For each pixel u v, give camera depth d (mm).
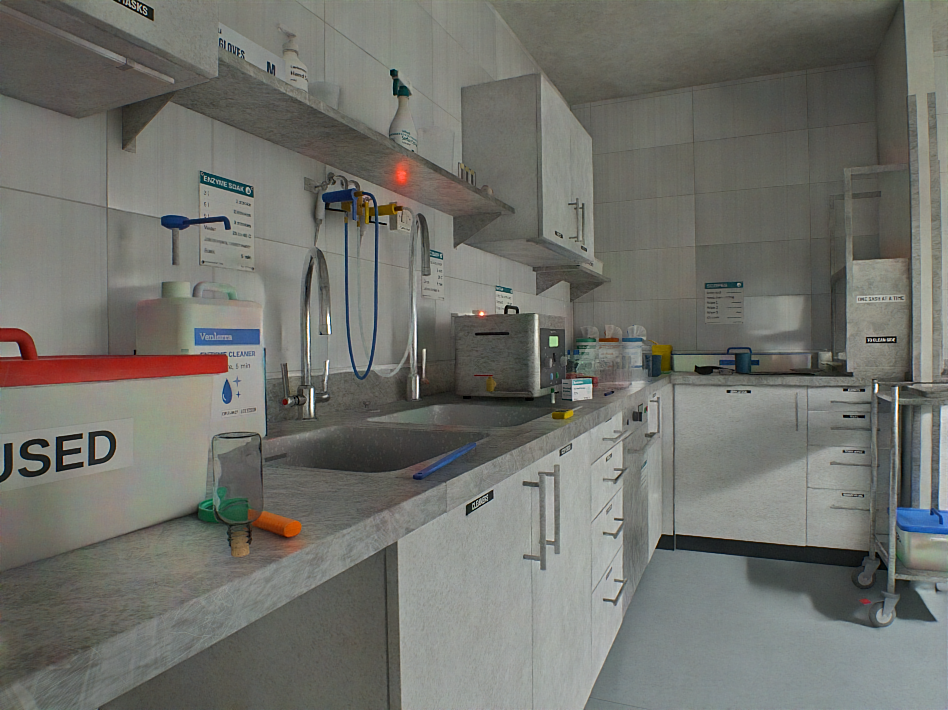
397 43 1885
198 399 624
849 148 3154
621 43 2958
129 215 1053
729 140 3396
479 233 2291
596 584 1712
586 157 2804
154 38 740
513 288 2820
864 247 3139
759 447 2870
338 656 774
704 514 2976
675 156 3518
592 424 1494
